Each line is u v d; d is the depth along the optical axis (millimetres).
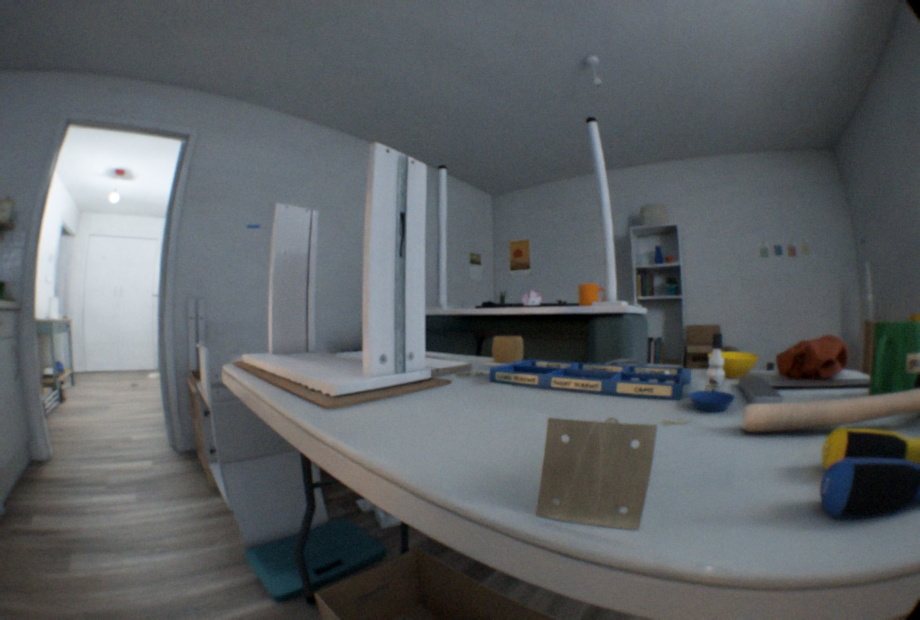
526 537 140
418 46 1490
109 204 2842
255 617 538
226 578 659
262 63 1438
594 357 1007
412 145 2745
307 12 1119
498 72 1722
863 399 117
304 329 751
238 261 1860
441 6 1179
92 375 2750
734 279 2209
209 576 640
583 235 3244
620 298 2984
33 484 549
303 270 750
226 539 858
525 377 493
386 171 477
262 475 970
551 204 3486
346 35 1345
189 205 1586
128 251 3430
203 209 1659
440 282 1519
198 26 972
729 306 2245
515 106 2100
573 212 3312
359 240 2581
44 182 802
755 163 1956
